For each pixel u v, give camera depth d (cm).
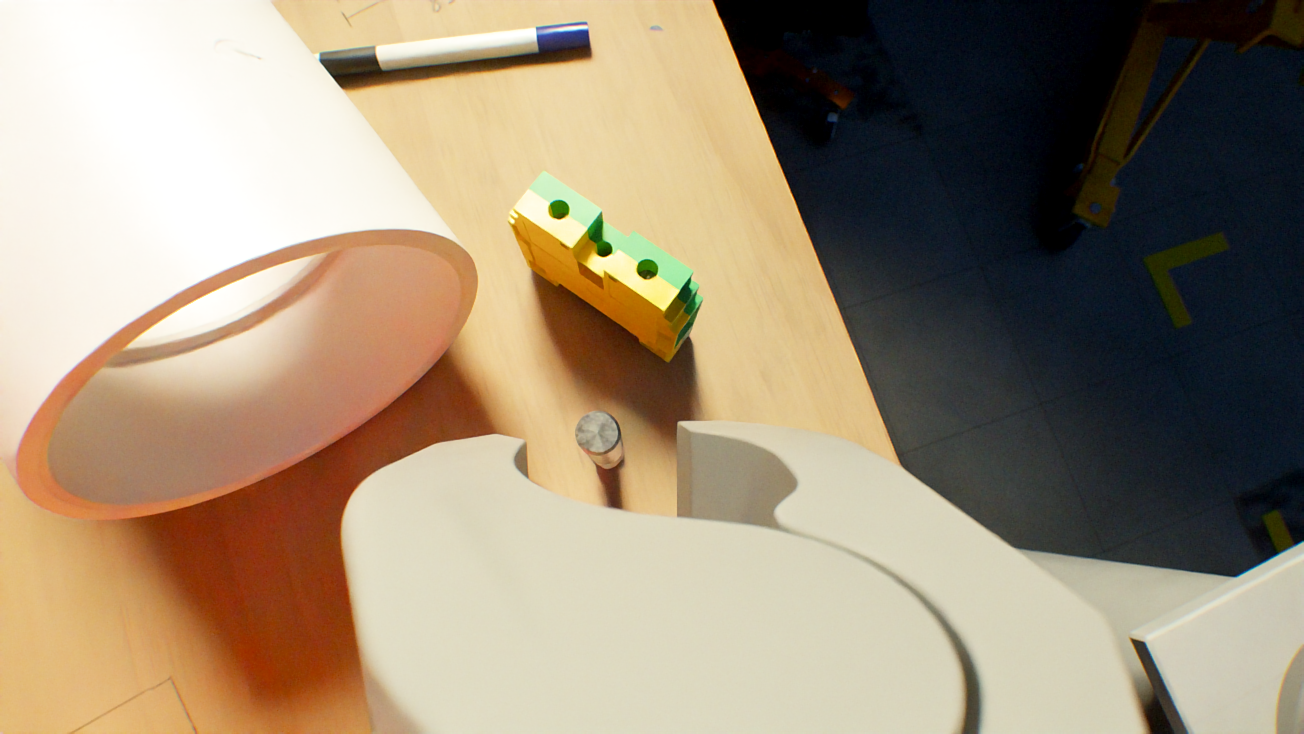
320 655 22.8
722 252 26.1
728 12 105.9
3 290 11.8
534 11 27.5
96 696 22.1
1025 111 129.8
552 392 24.8
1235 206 128.9
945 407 118.6
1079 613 5.5
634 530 7.2
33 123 12.2
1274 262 127.3
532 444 24.4
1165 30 124.7
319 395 23.4
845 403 25.3
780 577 6.2
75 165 12.1
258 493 23.6
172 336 21.7
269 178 13.5
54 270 11.8
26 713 21.9
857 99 128.2
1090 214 115.7
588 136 26.6
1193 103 132.4
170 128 13.0
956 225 124.8
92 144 12.3
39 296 11.7
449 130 26.4
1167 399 121.2
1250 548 117.2
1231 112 132.6
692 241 26.1
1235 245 127.4
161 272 12.0
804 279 26.1
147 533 23.2
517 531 7.2
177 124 13.1
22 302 11.8
